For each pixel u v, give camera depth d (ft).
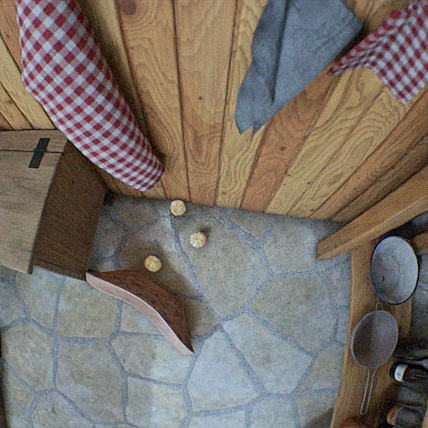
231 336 2.956
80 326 2.876
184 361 2.821
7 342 2.648
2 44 1.126
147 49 1.333
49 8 0.779
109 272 2.766
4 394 2.312
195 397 2.660
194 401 2.639
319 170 2.356
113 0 0.998
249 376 2.781
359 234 2.267
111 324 2.924
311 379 2.759
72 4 0.858
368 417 1.988
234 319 3.029
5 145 2.056
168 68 1.473
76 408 2.449
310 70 0.932
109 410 2.500
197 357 2.850
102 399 2.549
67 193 2.292
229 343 2.926
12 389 2.379
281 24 0.819
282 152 2.187
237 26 1.168
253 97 1.265
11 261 1.689
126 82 1.600
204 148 2.284
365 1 0.820
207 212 3.474
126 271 2.870
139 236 3.325
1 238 1.744
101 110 1.447
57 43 0.954
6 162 1.990
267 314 3.059
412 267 2.471
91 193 2.835
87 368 2.687
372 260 2.433
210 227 3.407
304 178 2.537
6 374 2.455
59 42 0.955
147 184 2.409
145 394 2.634
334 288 3.185
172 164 2.610
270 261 3.288
